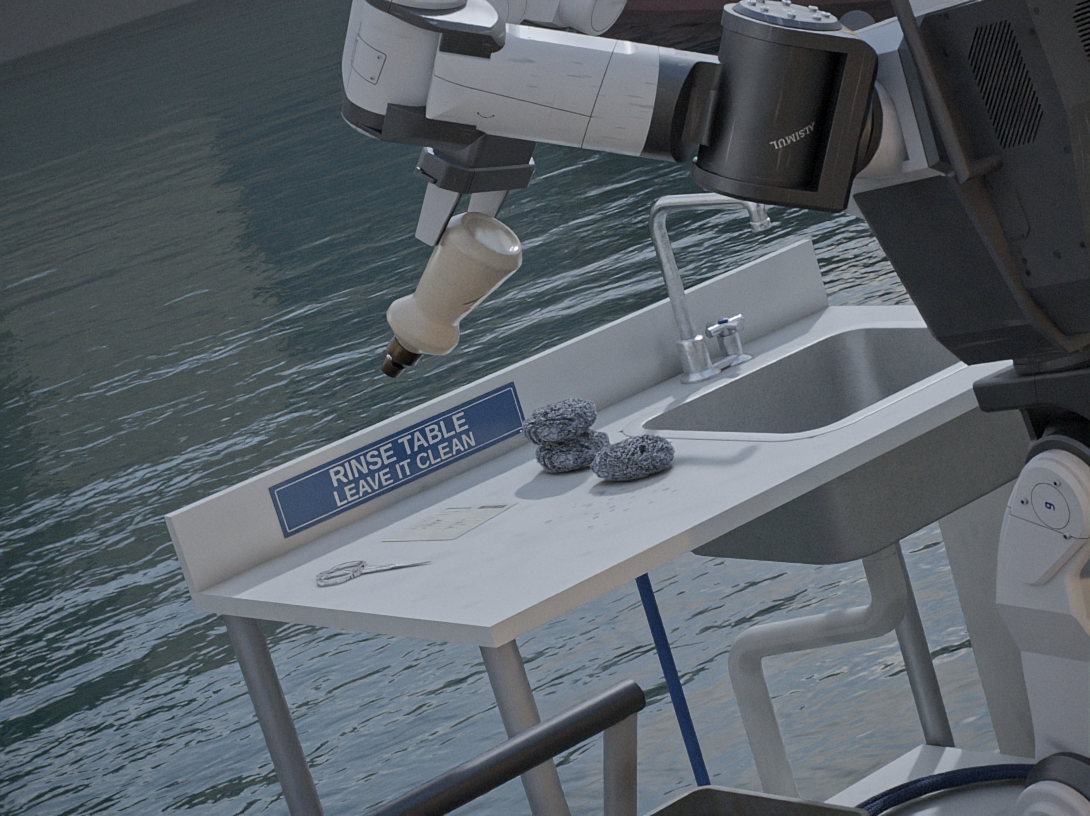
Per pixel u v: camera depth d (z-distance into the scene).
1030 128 2.334
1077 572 2.529
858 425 3.174
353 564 3.146
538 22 2.578
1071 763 2.642
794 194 2.359
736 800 3.421
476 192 2.634
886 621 3.456
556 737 2.320
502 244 2.667
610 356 3.537
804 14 2.355
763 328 3.682
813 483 3.067
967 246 2.418
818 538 3.244
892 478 3.256
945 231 2.427
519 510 3.193
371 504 3.335
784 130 2.343
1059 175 2.328
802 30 2.316
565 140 2.354
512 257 2.656
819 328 3.647
